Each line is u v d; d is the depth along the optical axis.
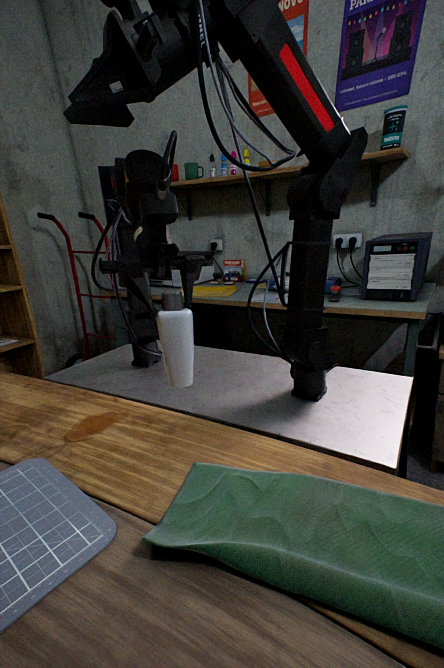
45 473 0.499
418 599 0.312
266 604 0.326
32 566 0.374
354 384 0.757
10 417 0.657
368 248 1.459
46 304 2.619
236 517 0.405
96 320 2.989
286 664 0.290
